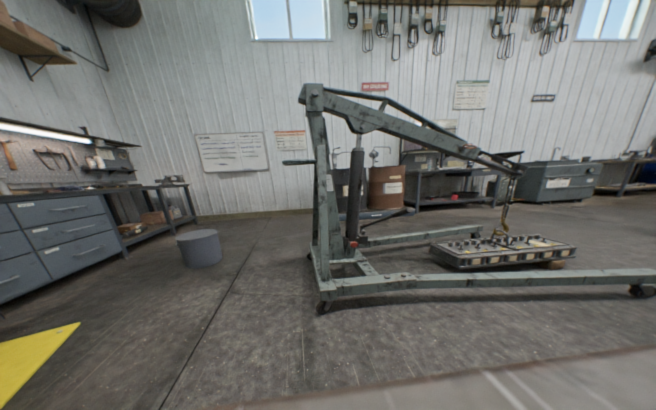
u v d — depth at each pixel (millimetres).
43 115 1973
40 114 1955
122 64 2753
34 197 1261
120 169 2577
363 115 997
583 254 1472
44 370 764
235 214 3535
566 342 761
